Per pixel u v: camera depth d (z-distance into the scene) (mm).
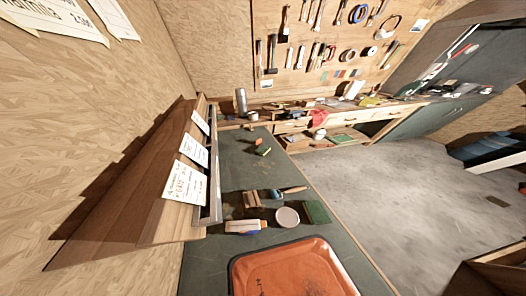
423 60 1225
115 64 312
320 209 428
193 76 1079
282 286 302
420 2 963
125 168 262
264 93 1350
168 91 579
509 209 1099
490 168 1318
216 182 265
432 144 1893
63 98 193
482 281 768
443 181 1357
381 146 1902
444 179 1378
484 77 1458
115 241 153
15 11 165
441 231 986
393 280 785
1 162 128
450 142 1816
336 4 877
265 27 901
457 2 1024
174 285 304
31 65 169
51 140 168
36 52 177
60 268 137
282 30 934
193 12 786
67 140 184
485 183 1318
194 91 1131
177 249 349
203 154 314
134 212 181
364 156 1733
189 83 1027
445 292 739
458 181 1350
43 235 141
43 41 188
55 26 203
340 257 345
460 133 1716
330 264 329
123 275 206
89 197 191
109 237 156
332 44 1078
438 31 1103
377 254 889
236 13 827
